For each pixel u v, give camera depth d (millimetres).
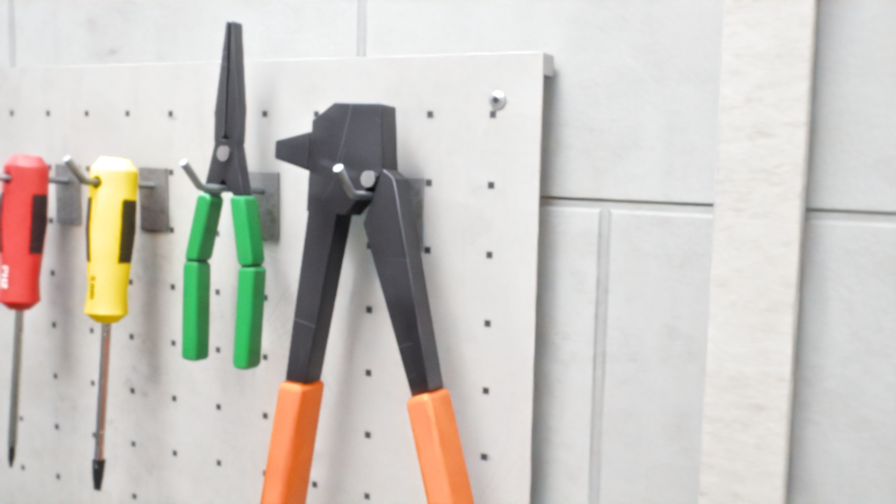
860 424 419
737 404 419
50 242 621
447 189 480
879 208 408
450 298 485
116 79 580
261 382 549
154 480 597
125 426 604
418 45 506
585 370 478
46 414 639
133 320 592
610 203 464
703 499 431
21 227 564
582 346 478
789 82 397
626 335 466
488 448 482
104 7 610
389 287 450
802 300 426
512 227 465
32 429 647
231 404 561
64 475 636
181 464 584
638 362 465
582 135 467
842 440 424
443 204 482
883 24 400
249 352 494
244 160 500
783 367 409
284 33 546
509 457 477
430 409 435
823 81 414
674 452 460
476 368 481
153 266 580
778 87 399
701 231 444
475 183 472
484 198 471
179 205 566
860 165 410
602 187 465
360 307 511
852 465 423
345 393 521
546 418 491
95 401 615
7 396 656
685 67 441
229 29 496
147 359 590
